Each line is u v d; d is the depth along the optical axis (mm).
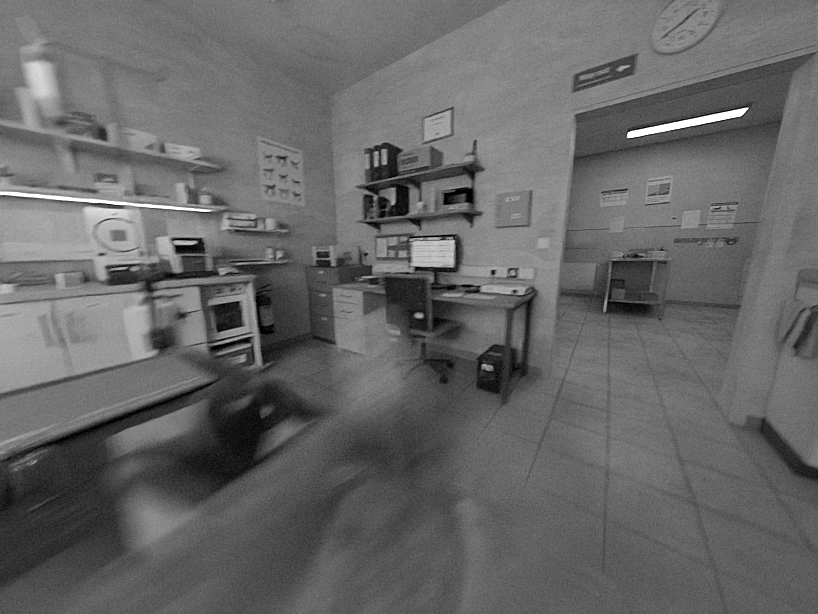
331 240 3516
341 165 3339
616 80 1751
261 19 2160
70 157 1774
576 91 1879
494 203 2326
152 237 2136
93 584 275
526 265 2251
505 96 2147
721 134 4426
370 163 2749
